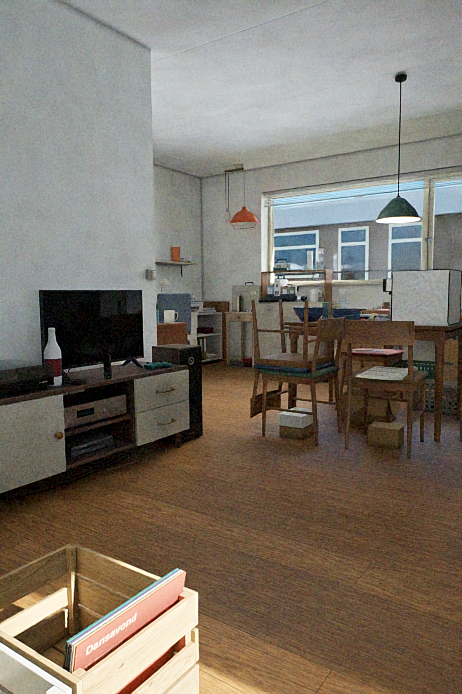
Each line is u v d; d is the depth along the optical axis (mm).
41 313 2683
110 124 3313
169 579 1186
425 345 5947
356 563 1873
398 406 3940
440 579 1764
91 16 3139
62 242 3059
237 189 7201
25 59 2808
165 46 3529
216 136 5562
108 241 3346
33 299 2919
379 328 3025
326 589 1711
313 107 4717
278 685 1294
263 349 6712
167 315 3994
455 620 1544
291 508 2356
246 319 6795
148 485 2654
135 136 3495
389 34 3391
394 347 6151
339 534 2099
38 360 2965
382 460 3015
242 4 3024
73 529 2164
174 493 2545
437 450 3195
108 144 3307
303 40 3462
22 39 2788
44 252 2963
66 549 1447
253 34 3375
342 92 4369
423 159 5791
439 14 3152
